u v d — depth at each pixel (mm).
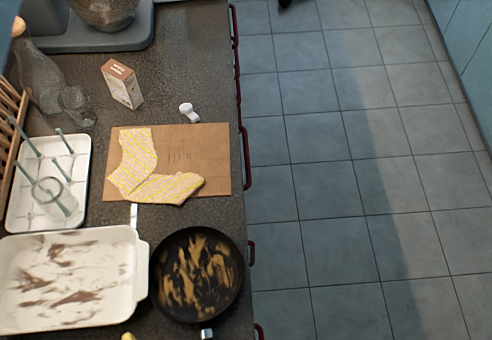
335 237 1941
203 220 986
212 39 1275
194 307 884
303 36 2577
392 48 2522
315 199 2036
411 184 2074
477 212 1999
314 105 2317
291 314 1776
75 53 1250
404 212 2001
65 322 869
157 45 1264
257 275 1857
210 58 1237
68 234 921
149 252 949
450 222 1975
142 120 1128
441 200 2030
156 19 1319
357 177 2095
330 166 2126
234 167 1055
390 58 2483
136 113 1140
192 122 1115
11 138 1103
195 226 933
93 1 1101
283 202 2029
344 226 1968
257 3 2725
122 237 949
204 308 883
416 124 2250
